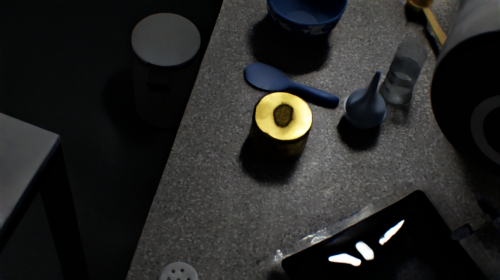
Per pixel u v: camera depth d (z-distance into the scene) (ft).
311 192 3.092
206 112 3.252
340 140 3.246
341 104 3.350
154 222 2.947
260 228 2.980
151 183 6.406
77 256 3.930
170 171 3.077
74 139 6.560
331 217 3.039
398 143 3.269
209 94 3.305
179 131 3.186
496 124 1.175
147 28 6.125
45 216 6.141
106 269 5.951
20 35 7.111
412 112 3.367
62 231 3.635
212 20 7.457
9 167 2.978
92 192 6.302
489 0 1.225
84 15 7.323
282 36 3.528
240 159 3.142
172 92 6.268
